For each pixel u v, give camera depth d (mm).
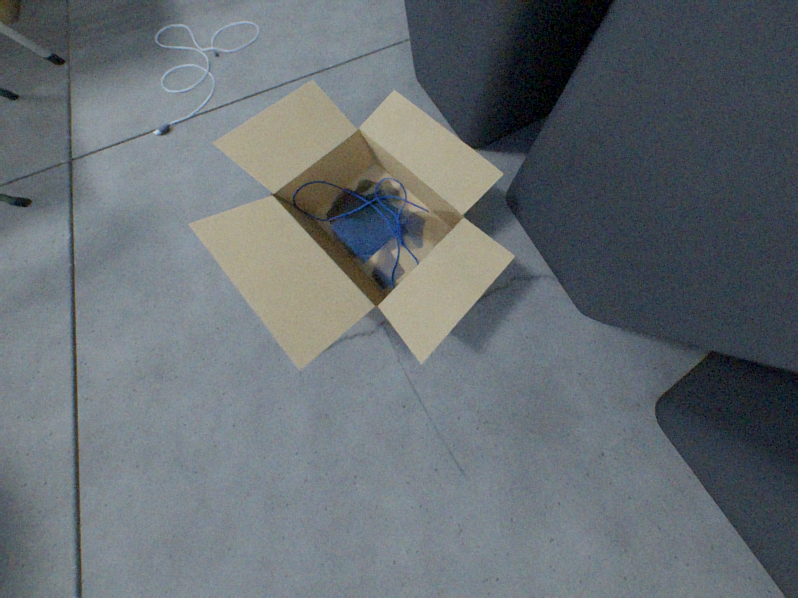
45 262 403
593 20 303
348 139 372
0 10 595
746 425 249
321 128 351
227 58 574
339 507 298
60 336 364
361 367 351
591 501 301
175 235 420
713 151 138
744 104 119
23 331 366
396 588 275
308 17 627
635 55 152
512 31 254
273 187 333
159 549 285
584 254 296
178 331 367
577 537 290
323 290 273
